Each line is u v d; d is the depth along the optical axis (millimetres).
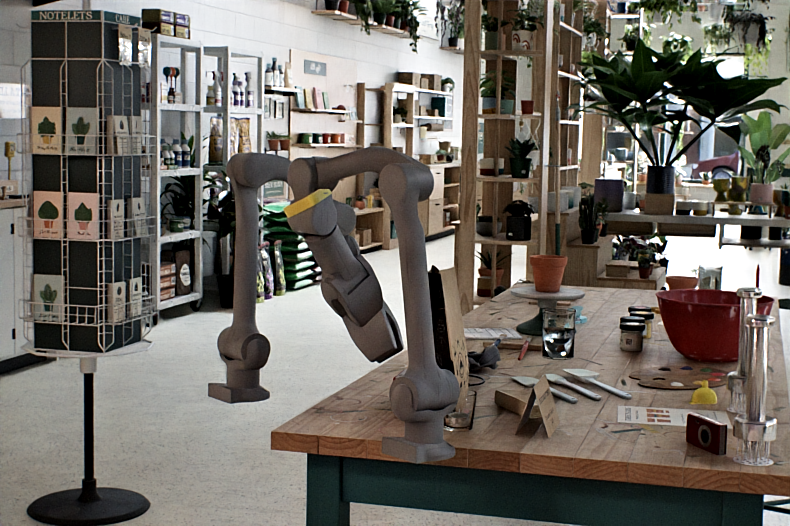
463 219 7033
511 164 6991
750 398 2100
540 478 2204
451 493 2249
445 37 17428
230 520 4216
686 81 8641
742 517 2110
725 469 2068
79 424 5517
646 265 7994
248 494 4519
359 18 12885
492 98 7147
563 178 9628
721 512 2128
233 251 9163
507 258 7585
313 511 2311
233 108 9346
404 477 2270
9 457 4951
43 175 4101
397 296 9979
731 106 8717
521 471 2150
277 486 4627
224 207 9025
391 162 2139
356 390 2633
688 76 8655
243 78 10713
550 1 6880
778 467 2088
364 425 2323
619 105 8961
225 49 9205
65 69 4045
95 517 4150
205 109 9295
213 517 4245
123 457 4986
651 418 2423
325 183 2235
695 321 2989
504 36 7334
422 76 16166
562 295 3361
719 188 8780
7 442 5182
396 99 15232
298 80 11925
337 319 8710
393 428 2305
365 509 4370
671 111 8726
